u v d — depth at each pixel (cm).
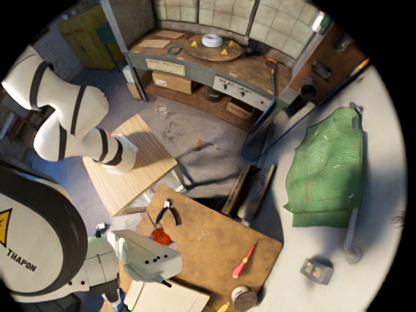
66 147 25.9
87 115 24.7
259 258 53.4
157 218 55.6
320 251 33.4
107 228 135.6
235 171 147.9
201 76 92.1
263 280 51.3
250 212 95.0
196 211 57.2
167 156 59.4
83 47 124.7
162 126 157.2
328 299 20.2
